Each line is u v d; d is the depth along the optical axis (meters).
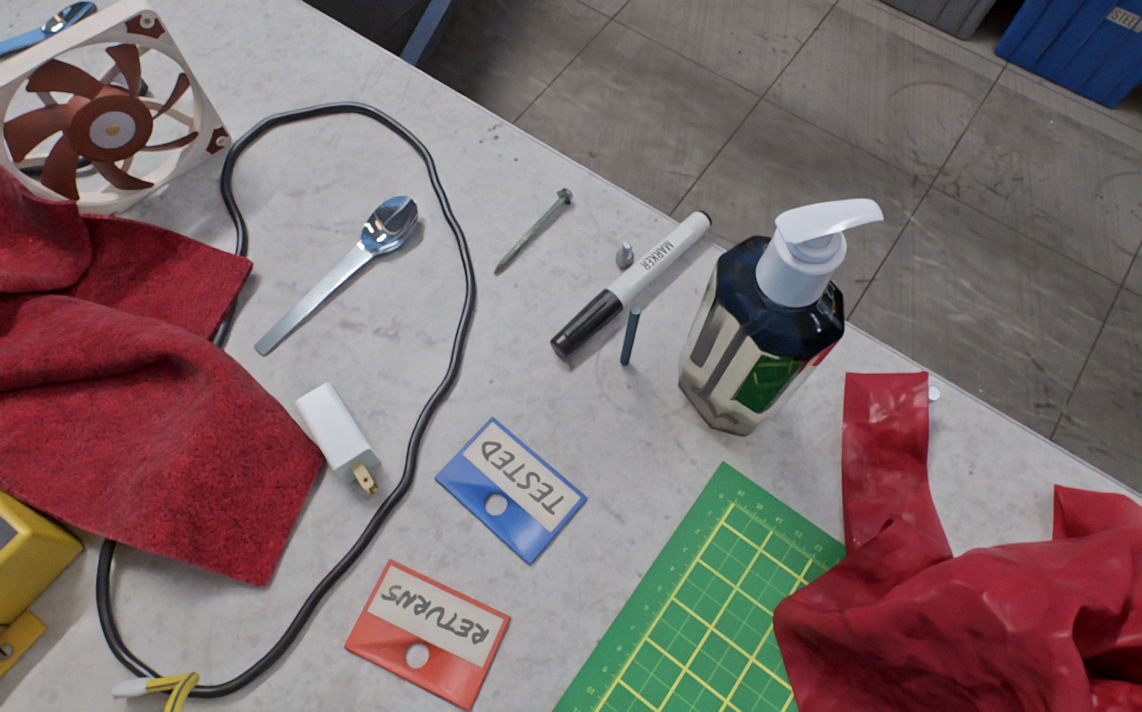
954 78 1.673
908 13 1.748
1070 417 1.344
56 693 0.386
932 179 1.559
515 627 0.400
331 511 0.425
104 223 0.478
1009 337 1.409
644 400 0.453
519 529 0.418
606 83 1.662
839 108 1.636
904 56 1.699
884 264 1.473
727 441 0.443
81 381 0.438
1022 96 1.652
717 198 1.537
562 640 0.397
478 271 0.490
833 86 1.662
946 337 1.408
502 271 0.490
